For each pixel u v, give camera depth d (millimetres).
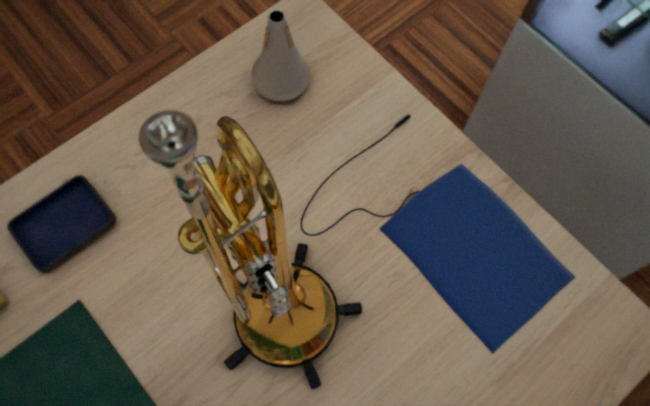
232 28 1880
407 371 759
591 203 1418
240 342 769
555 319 787
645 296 1581
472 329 779
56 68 1813
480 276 806
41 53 1832
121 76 1806
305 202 843
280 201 417
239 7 1911
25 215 817
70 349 758
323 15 965
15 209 832
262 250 468
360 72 926
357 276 804
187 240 507
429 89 1808
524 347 773
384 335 776
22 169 1686
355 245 821
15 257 806
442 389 752
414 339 774
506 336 776
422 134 887
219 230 505
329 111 899
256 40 945
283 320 696
